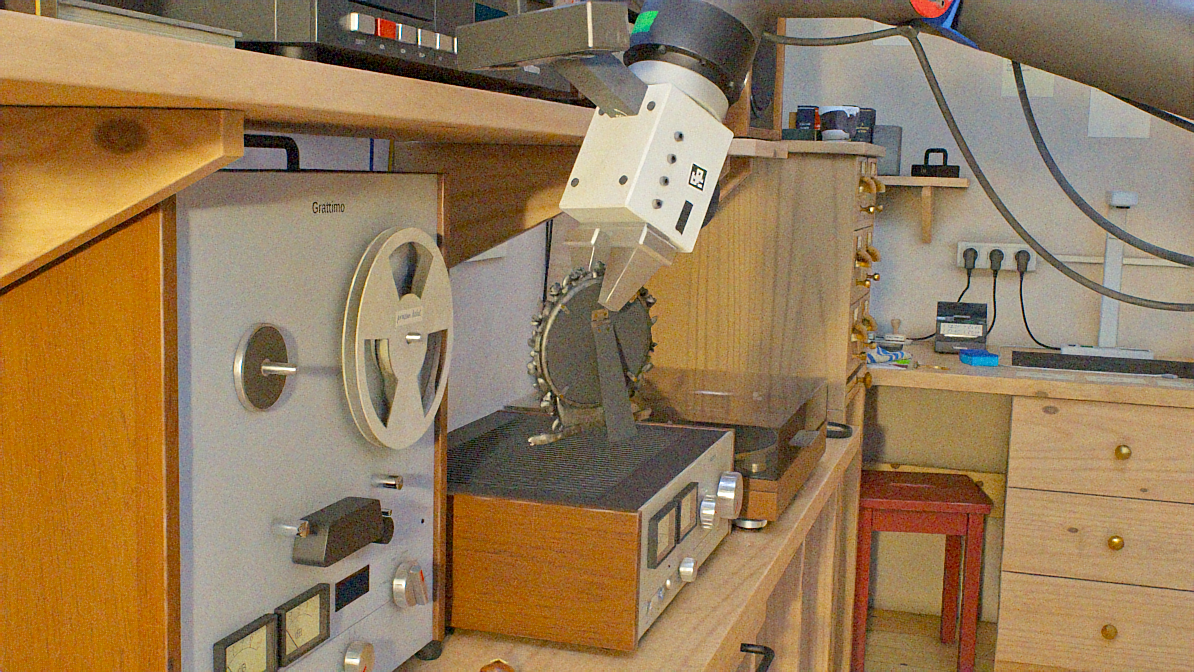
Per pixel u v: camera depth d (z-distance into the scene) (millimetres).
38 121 758
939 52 3555
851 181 2480
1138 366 3230
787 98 3684
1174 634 2980
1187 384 2984
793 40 866
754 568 1506
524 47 768
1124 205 3182
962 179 3391
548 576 1227
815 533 2404
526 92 1103
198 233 830
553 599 1228
